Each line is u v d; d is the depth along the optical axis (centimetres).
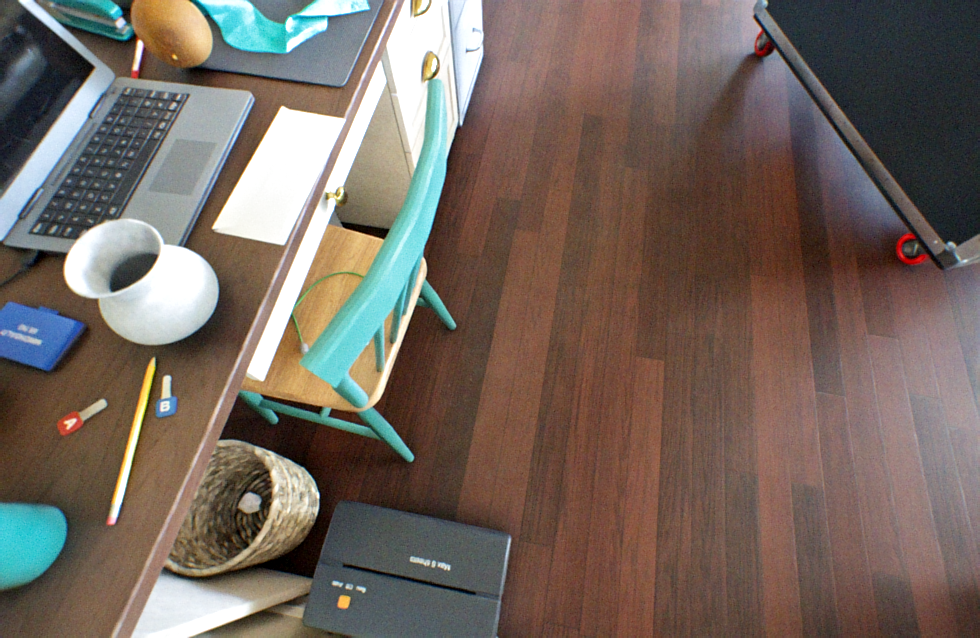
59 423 54.7
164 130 72.1
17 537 45.1
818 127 174.3
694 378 134.2
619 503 120.3
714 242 153.2
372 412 94.8
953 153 123.2
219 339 59.3
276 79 78.7
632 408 130.5
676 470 123.7
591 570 114.0
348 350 50.1
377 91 92.1
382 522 83.5
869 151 144.3
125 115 73.2
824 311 143.1
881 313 143.0
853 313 142.9
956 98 120.2
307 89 77.8
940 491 122.2
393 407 130.2
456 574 79.9
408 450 119.4
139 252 52.8
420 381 133.3
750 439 127.2
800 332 140.2
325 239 99.8
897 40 130.5
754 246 152.7
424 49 115.7
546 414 129.7
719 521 118.7
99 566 48.9
